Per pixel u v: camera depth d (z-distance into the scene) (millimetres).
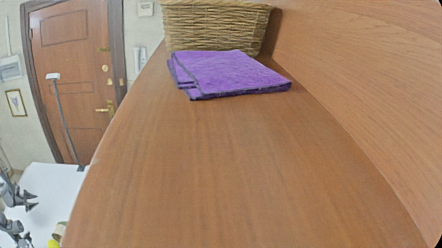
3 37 1247
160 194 154
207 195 157
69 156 2061
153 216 137
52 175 1222
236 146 210
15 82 1524
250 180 172
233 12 410
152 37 1560
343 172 180
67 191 1136
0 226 475
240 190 163
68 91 1683
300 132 236
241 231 131
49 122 1815
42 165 1281
